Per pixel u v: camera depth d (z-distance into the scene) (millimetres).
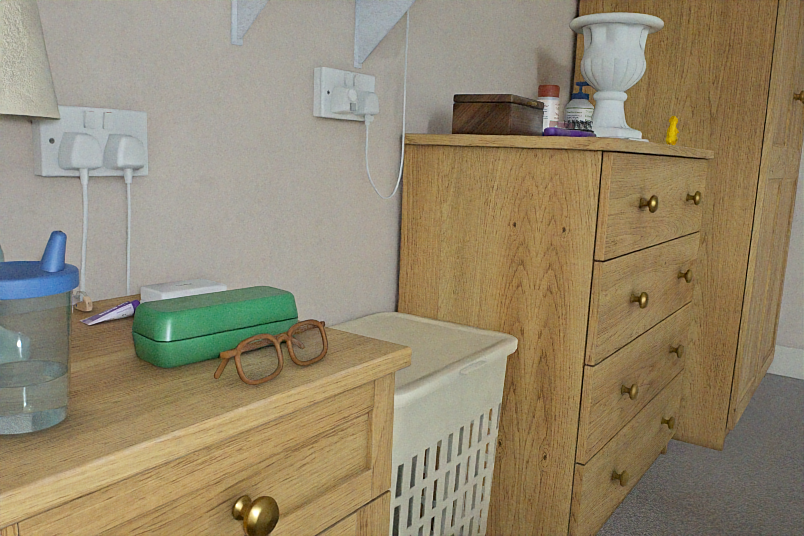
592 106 1888
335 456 659
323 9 1178
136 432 470
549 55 1951
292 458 607
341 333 749
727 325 1899
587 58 1593
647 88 1947
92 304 836
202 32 982
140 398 534
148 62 918
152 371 598
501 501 1362
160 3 920
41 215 827
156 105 937
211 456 518
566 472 1270
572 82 2113
